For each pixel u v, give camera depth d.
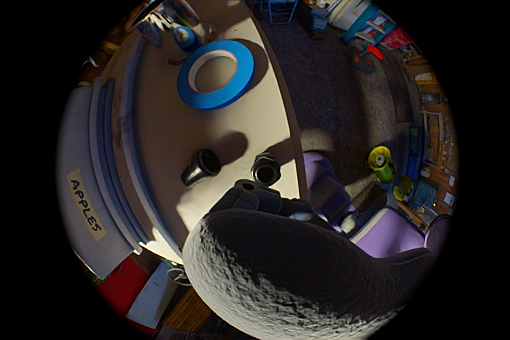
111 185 0.125
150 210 0.178
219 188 0.193
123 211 0.153
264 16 0.595
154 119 0.156
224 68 0.130
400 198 1.034
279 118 0.154
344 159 1.181
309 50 0.787
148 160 0.184
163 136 0.167
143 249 0.824
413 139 0.790
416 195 1.103
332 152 1.167
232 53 0.108
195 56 0.106
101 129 0.082
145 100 0.142
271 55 0.134
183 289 1.015
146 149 0.176
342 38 0.576
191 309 0.642
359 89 0.871
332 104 0.995
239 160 0.176
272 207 0.059
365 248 0.223
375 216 0.269
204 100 0.132
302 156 0.187
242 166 0.178
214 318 0.927
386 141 1.032
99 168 0.084
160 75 0.126
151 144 0.172
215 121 0.158
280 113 0.151
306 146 1.167
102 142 0.092
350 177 1.249
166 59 0.111
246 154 0.172
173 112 0.153
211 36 0.101
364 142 1.088
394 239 0.137
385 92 0.774
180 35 0.061
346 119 1.030
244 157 0.174
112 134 0.112
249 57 0.110
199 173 0.137
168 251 0.213
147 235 0.204
